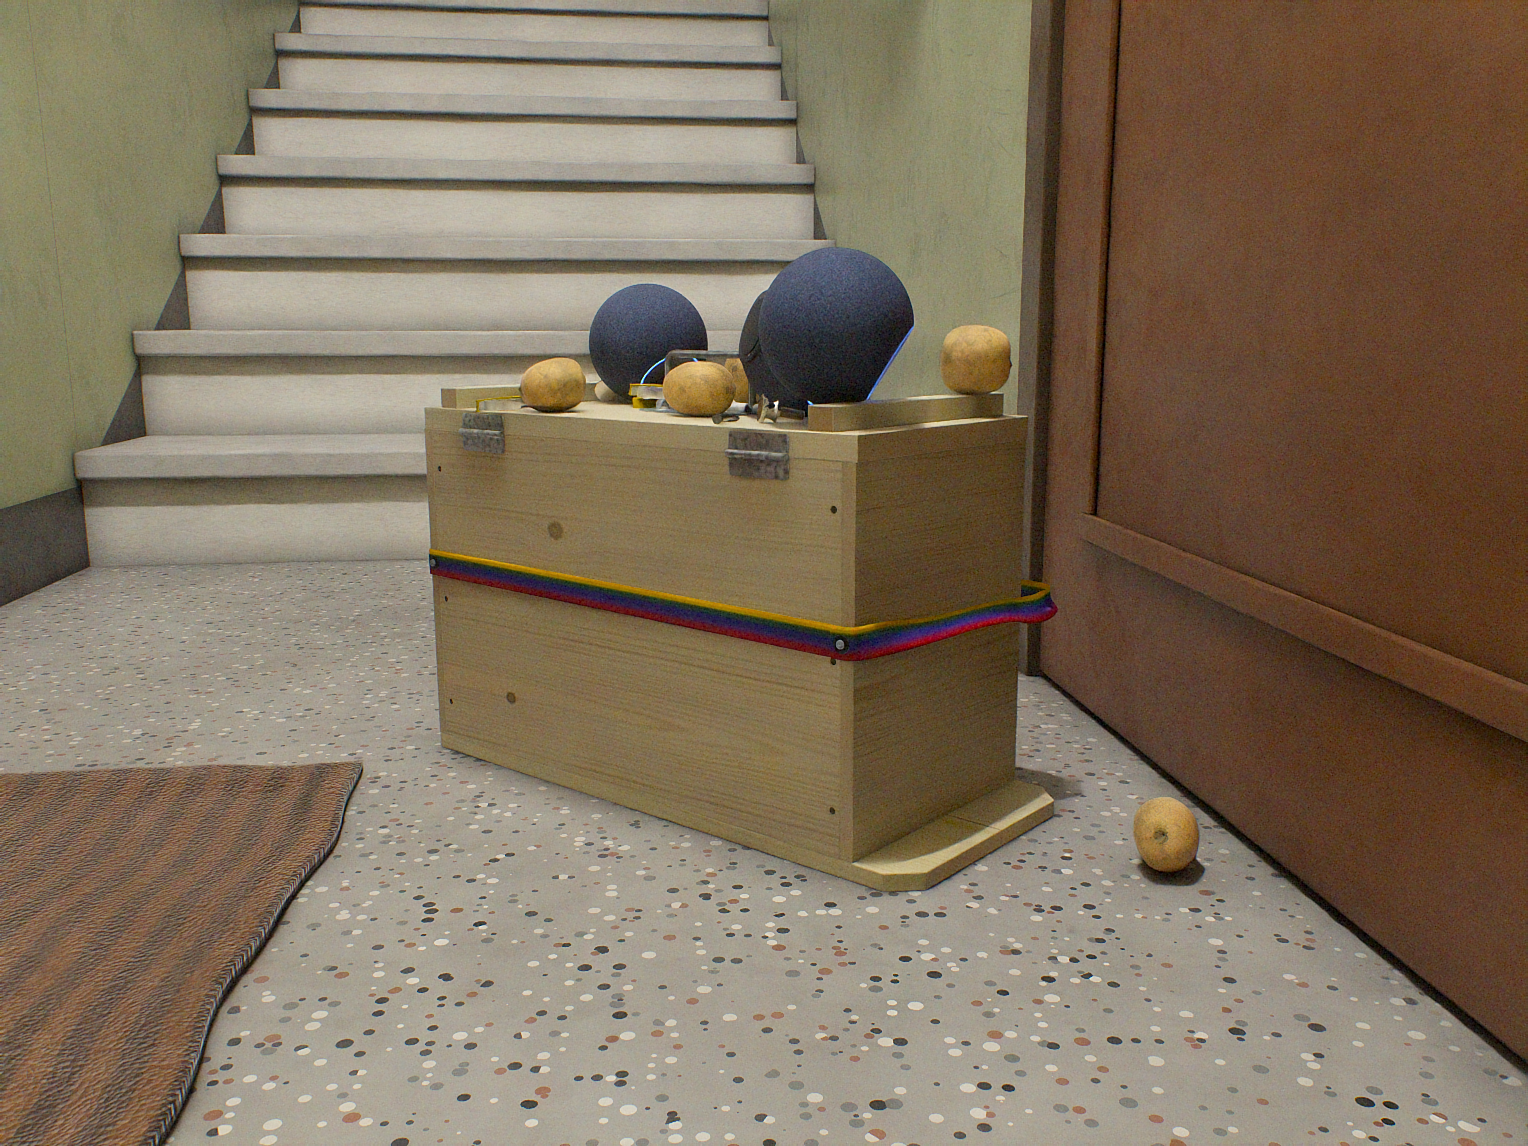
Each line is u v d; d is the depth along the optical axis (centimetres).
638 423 90.7
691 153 302.4
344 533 199.1
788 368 82.1
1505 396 62.6
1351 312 75.2
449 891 83.1
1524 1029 62.6
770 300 82.3
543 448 97.5
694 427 87.4
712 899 81.7
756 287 254.5
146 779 101.0
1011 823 90.7
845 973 72.4
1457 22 65.7
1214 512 92.8
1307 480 80.3
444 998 70.0
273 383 220.7
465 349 220.9
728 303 254.5
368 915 79.8
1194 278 95.2
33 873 85.0
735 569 86.8
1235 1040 65.8
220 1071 63.5
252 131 290.3
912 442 83.4
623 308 107.1
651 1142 57.7
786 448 82.4
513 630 103.0
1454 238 66.1
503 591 103.1
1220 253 91.1
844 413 80.8
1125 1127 58.7
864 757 83.6
